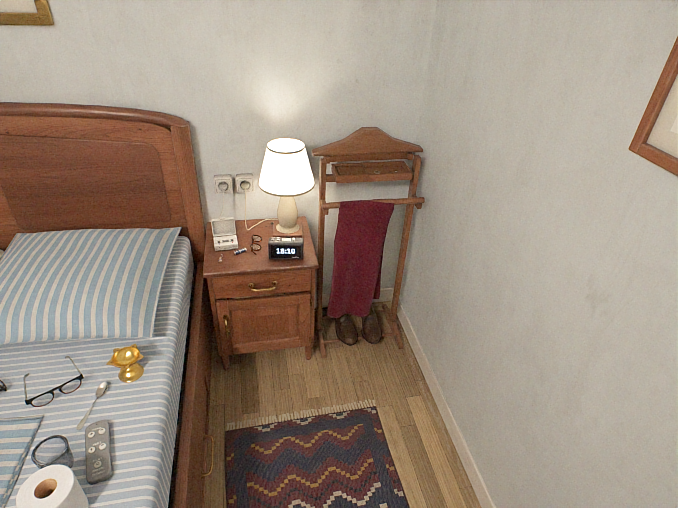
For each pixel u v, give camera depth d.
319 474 1.650
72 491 0.923
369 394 1.955
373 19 1.643
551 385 1.160
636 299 0.879
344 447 1.742
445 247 1.738
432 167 1.802
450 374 1.782
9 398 1.217
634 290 0.882
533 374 1.234
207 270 1.688
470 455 1.644
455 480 1.657
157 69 1.604
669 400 0.824
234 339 1.914
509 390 1.361
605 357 0.970
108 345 1.384
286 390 1.955
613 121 0.901
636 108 0.846
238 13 1.551
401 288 2.306
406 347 2.190
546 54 1.083
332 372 2.046
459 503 1.590
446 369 1.818
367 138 1.724
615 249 0.921
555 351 1.134
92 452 1.081
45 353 1.349
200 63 1.619
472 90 1.443
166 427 1.200
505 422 1.398
